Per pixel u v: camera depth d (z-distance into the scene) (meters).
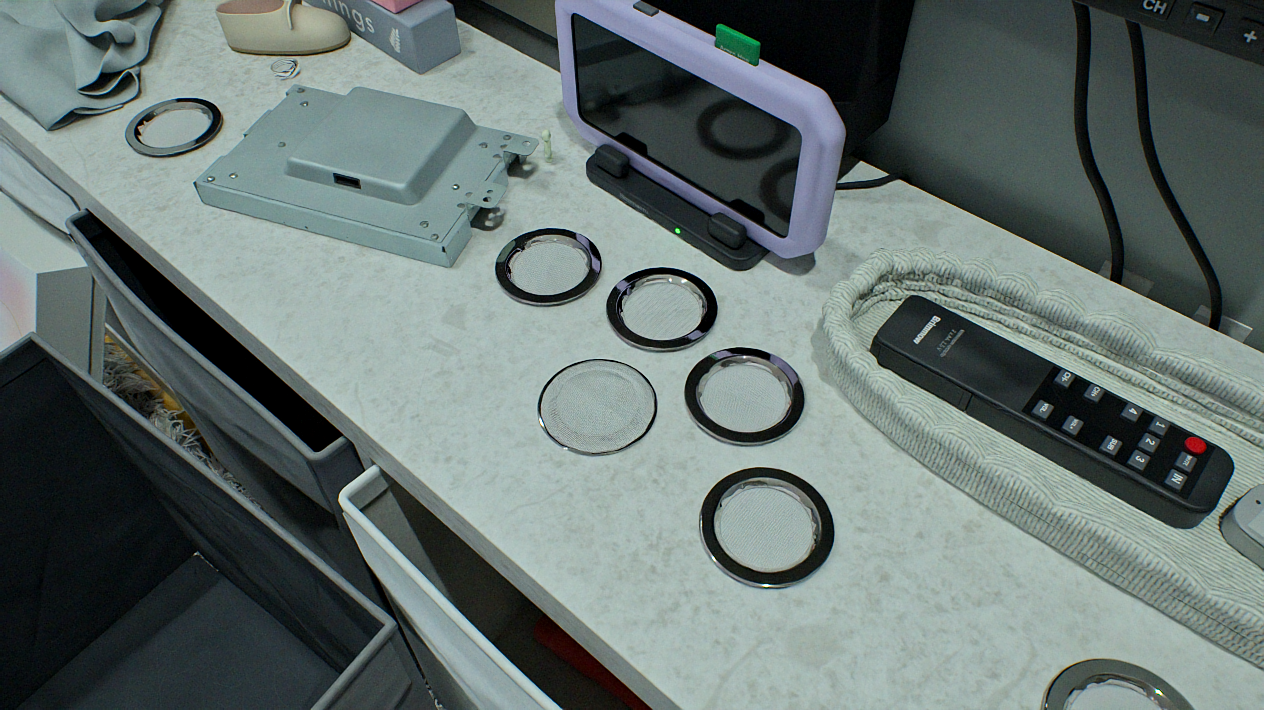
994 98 0.608
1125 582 0.461
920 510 0.497
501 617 0.827
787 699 0.436
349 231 0.629
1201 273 0.583
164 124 0.727
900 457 0.518
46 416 0.729
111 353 1.119
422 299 0.603
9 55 0.731
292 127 0.689
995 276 0.548
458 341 0.580
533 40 0.790
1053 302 0.533
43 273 0.778
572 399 0.543
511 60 0.772
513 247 0.625
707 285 0.598
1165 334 0.569
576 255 0.625
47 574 0.805
